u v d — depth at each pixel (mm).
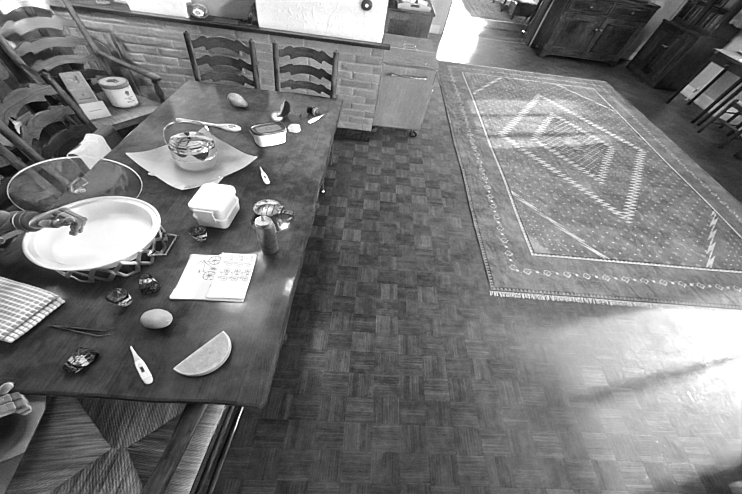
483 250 2160
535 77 4503
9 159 1197
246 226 1132
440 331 1730
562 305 1936
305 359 1550
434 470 1311
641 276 2164
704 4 4527
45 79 1342
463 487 1284
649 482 1368
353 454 1316
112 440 926
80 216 815
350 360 1571
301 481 1239
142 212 1027
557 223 2435
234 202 1127
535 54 5236
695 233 2544
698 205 2815
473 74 4312
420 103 2722
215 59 1942
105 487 850
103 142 1451
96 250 952
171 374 787
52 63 1922
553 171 2919
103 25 2163
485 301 1892
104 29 2184
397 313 1774
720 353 1836
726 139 3835
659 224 2570
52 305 844
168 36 2210
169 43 2248
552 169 2940
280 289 979
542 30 5152
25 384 738
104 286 921
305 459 1287
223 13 2195
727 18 3993
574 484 1333
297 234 1134
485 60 4761
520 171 2857
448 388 1535
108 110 2037
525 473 1339
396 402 1467
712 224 2650
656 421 1541
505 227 2339
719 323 1979
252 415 1368
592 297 1998
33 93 1310
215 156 1275
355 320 1717
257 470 1246
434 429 1411
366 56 2281
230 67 2377
